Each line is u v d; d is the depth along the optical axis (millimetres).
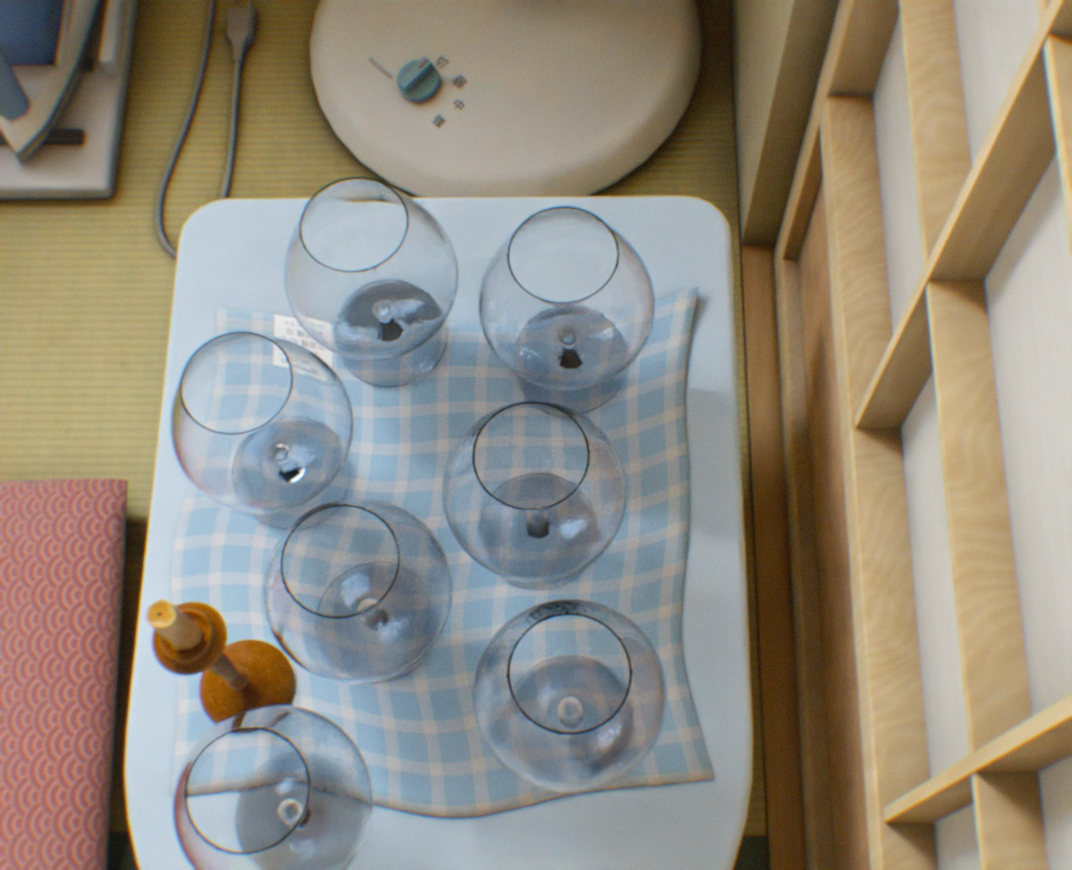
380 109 1281
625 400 985
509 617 936
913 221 875
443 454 976
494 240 1032
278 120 1330
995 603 663
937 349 708
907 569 877
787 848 1093
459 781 900
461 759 904
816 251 1118
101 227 1296
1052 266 618
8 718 1080
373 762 905
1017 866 623
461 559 950
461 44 1286
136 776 908
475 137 1266
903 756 839
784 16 1002
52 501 1152
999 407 696
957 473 686
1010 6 677
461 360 999
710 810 891
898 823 826
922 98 758
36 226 1298
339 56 1304
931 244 728
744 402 1220
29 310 1269
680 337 998
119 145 1325
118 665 1157
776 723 1126
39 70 1280
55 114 1292
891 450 904
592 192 1280
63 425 1231
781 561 1169
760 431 1210
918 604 864
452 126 1269
